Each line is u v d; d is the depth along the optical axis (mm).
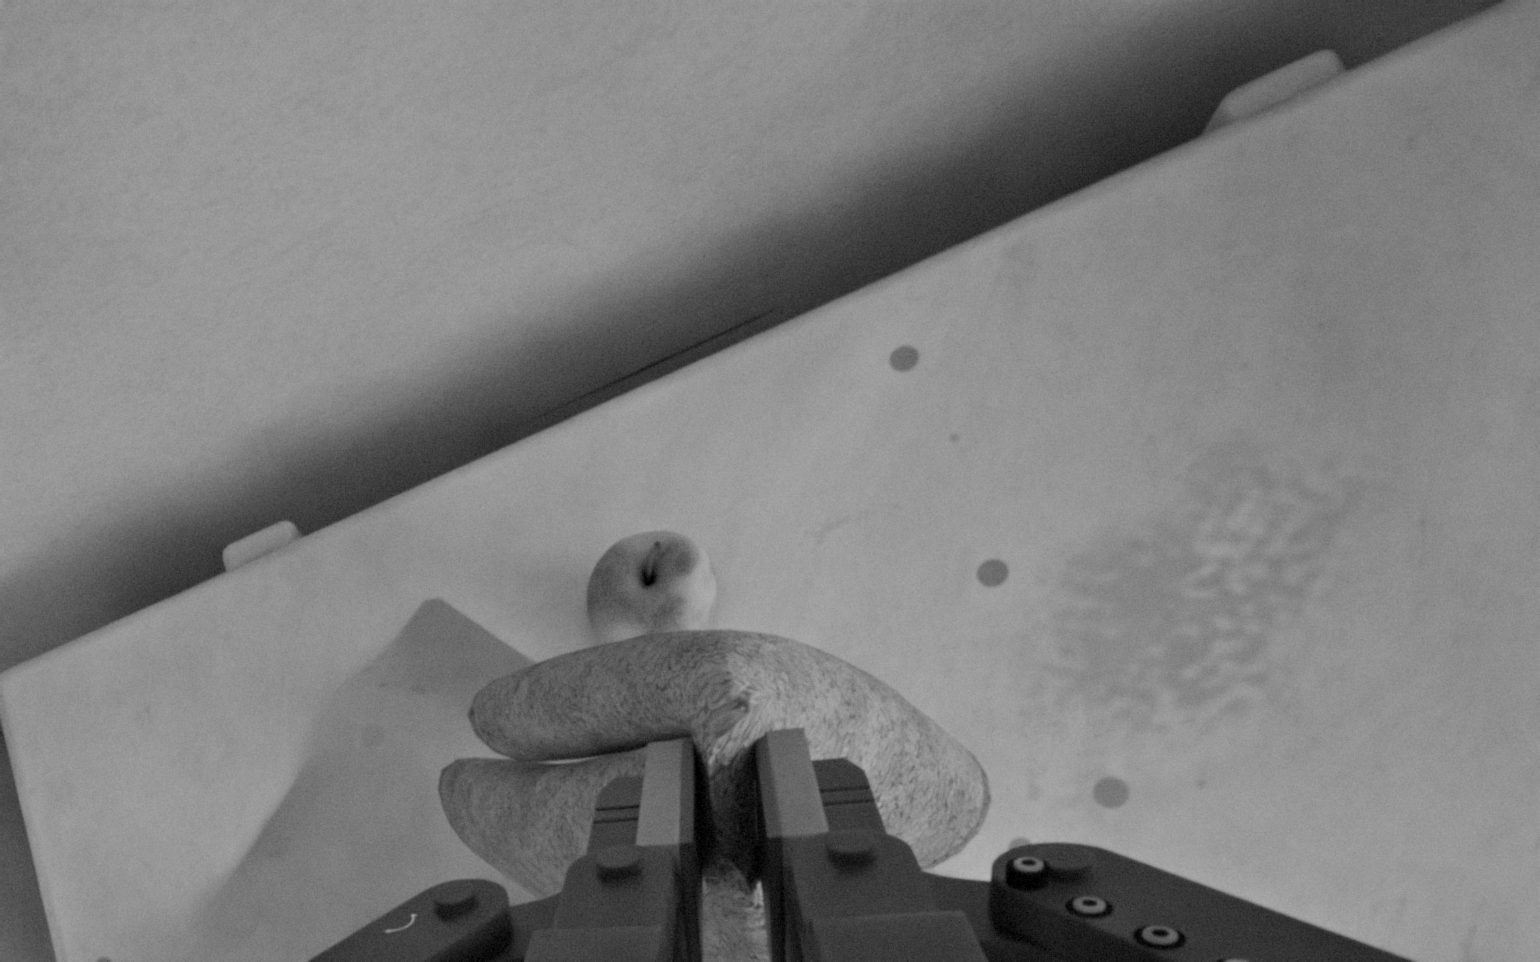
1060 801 453
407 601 547
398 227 493
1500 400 424
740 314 631
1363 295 441
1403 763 421
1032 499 469
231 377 557
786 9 442
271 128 425
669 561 457
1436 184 438
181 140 419
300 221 473
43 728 601
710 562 466
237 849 559
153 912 570
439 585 543
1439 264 435
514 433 682
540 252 535
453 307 555
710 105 478
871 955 83
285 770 556
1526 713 412
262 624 569
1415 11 551
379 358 576
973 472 477
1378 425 435
